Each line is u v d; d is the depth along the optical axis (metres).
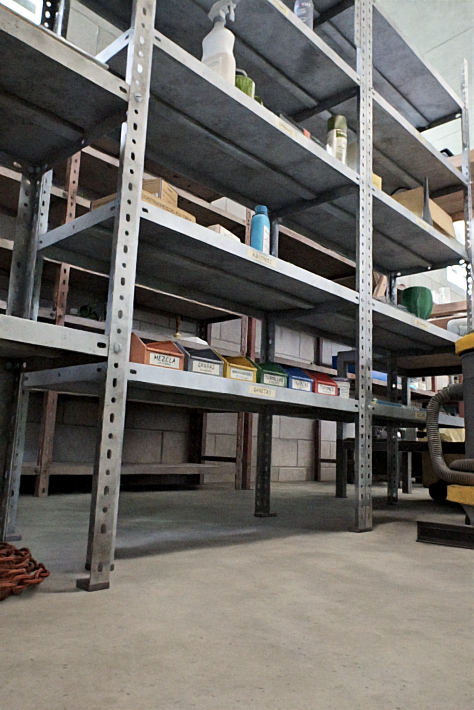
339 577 1.011
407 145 2.213
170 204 1.225
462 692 0.541
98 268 1.487
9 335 0.789
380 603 0.848
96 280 2.653
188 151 1.659
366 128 1.814
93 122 1.108
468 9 3.319
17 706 0.474
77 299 2.816
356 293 1.682
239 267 1.495
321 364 4.241
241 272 1.537
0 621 0.691
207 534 1.435
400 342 2.411
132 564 1.045
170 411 3.192
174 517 1.740
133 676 0.545
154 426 3.099
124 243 0.946
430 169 2.391
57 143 1.193
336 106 1.982
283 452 3.899
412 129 2.080
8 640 0.627
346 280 4.381
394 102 2.516
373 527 1.707
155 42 1.175
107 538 0.873
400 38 2.082
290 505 2.264
